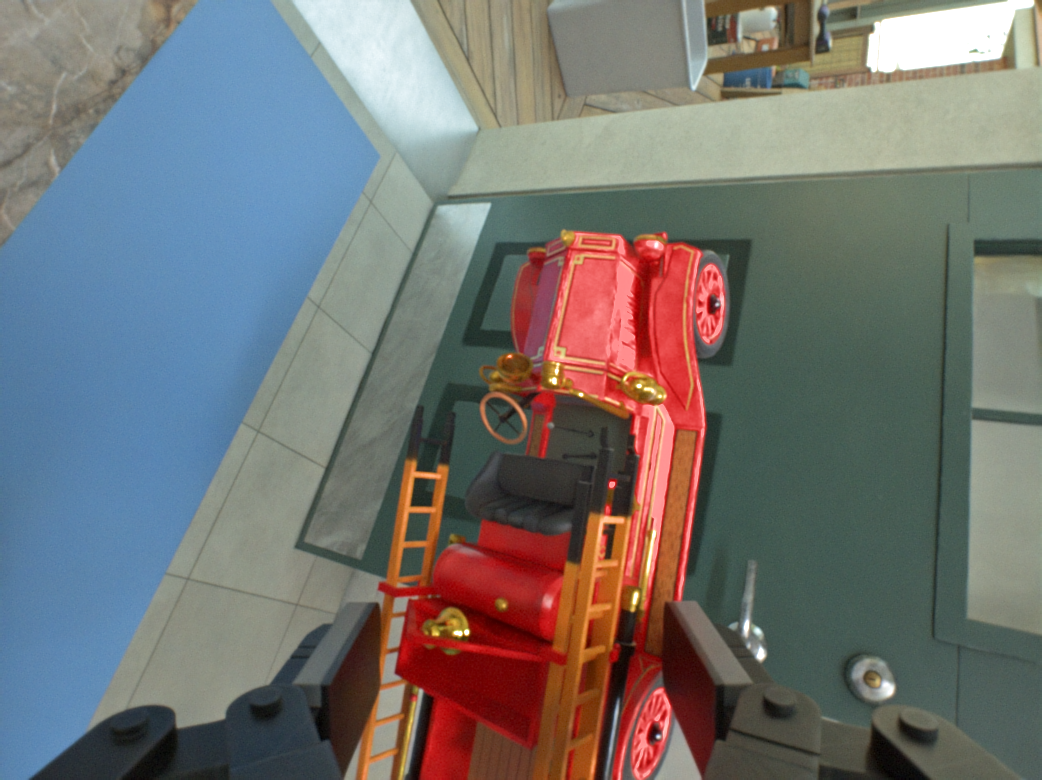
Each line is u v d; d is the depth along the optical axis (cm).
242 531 118.5
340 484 132.3
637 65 210.0
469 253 147.5
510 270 139.0
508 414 14.1
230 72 32.7
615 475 11.5
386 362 142.7
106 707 97.5
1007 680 74.8
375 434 134.5
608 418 15.4
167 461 31.8
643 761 14.0
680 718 12.1
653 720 14.1
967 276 97.5
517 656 11.2
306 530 130.7
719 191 125.7
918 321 98.2
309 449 132.4
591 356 13.9
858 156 122.4
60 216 26.1
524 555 13.9
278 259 37.0
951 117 118.1
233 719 8.8
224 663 117.6
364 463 132.1
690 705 11.4
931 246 102.7
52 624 27.5
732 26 332.2
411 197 154.6
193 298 32.2
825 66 1279.8
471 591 12.9
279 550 127.5
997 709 74.0
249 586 121.3
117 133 27.9
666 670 13.3
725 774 6.9
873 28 765.7
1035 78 114.8
